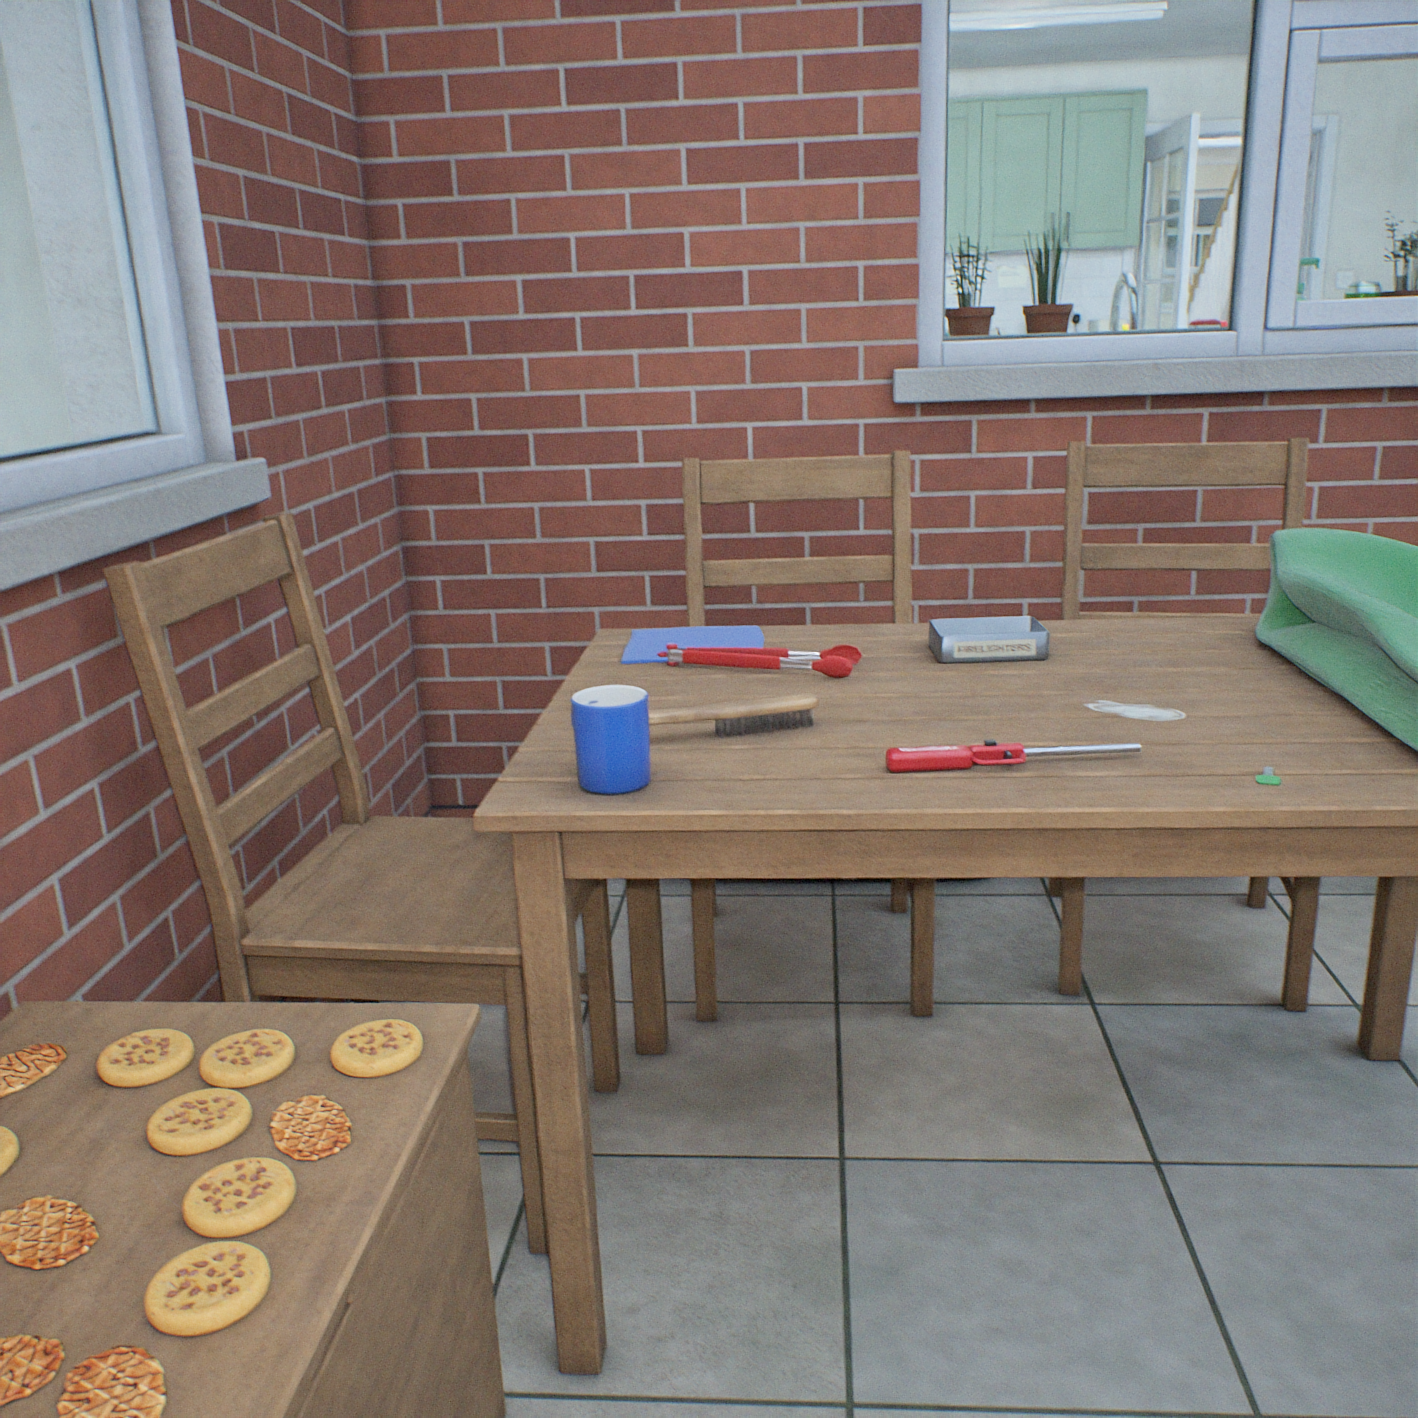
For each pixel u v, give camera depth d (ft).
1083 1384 4.866
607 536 8.895
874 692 5.398
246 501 6.336
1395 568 5.684
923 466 8.598
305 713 7.262
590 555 8.943
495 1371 4.690
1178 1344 5.035
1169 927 8.385
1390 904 6.572
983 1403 4.799
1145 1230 5.659
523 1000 5.272
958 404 8.463
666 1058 7.116
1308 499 8.479
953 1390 4.861
